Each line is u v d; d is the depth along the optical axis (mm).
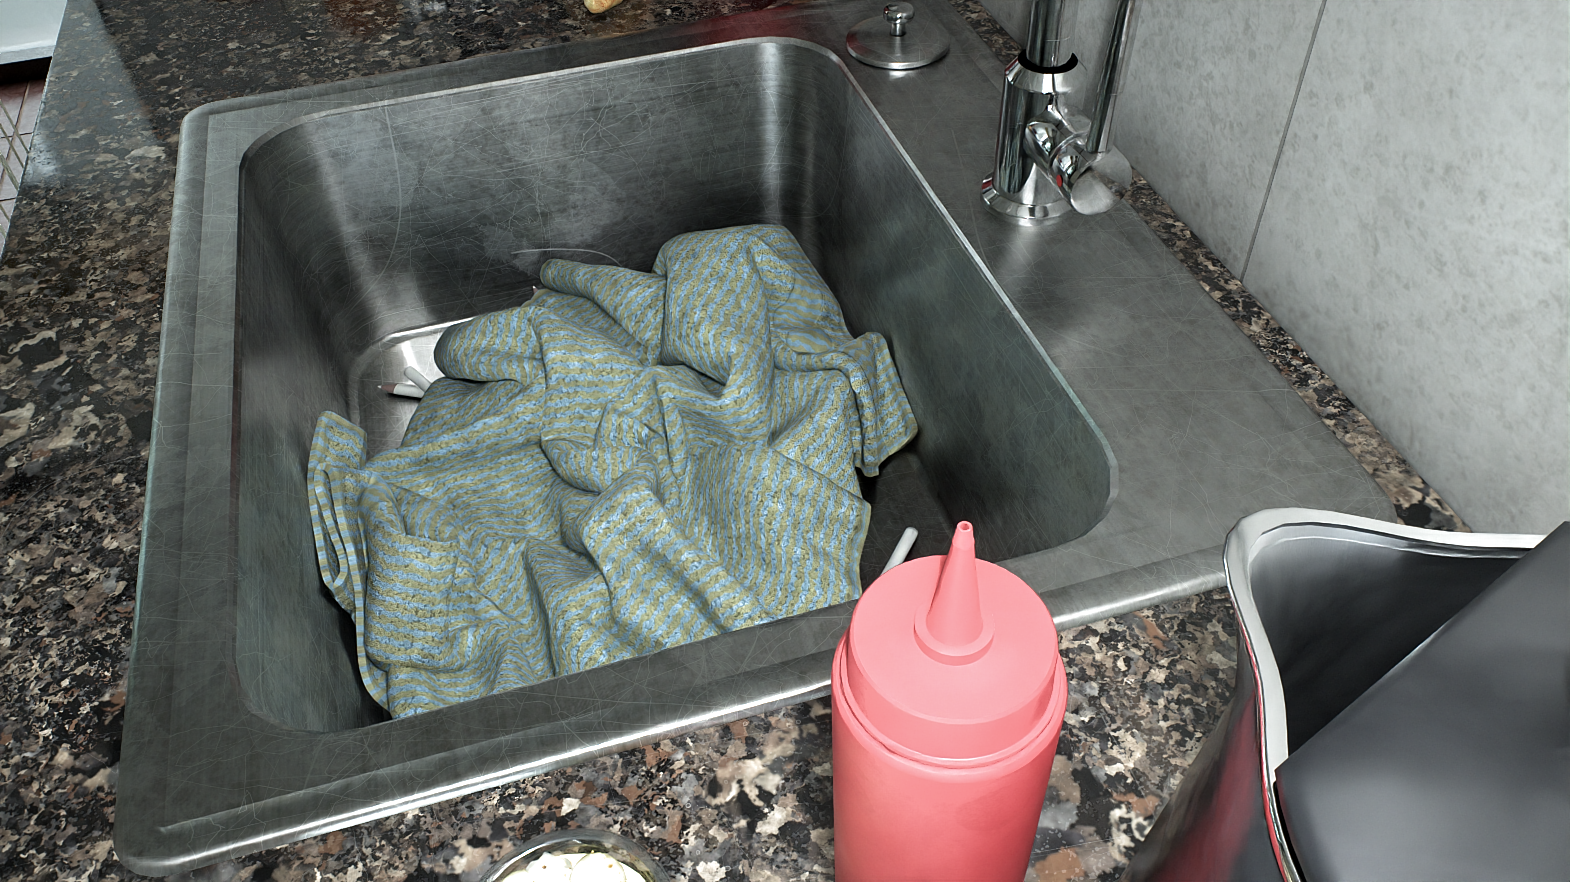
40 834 424
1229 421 545
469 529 712
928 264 699
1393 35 482
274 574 555
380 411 821
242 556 518
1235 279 620
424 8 864
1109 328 592
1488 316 467
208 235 672
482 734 444
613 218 866
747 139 857
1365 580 235
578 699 453
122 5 883
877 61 776
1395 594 236
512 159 817
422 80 787
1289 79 548
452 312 877
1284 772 187
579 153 828
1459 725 187
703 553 625
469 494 739
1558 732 184
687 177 863
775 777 431
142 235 678
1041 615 266
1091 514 556
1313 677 257
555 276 838
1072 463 570
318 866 413
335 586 628
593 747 438
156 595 493
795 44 811
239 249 664
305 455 672
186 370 591
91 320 626
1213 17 592
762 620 613
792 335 775
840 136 809
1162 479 522
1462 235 471
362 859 414
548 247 866
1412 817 177
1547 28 413
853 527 685
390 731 446
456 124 791
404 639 627
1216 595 481
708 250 759
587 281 810
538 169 827
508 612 689
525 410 727
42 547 518
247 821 421
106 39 846
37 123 768
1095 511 551
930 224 685
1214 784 220
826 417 703
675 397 690
